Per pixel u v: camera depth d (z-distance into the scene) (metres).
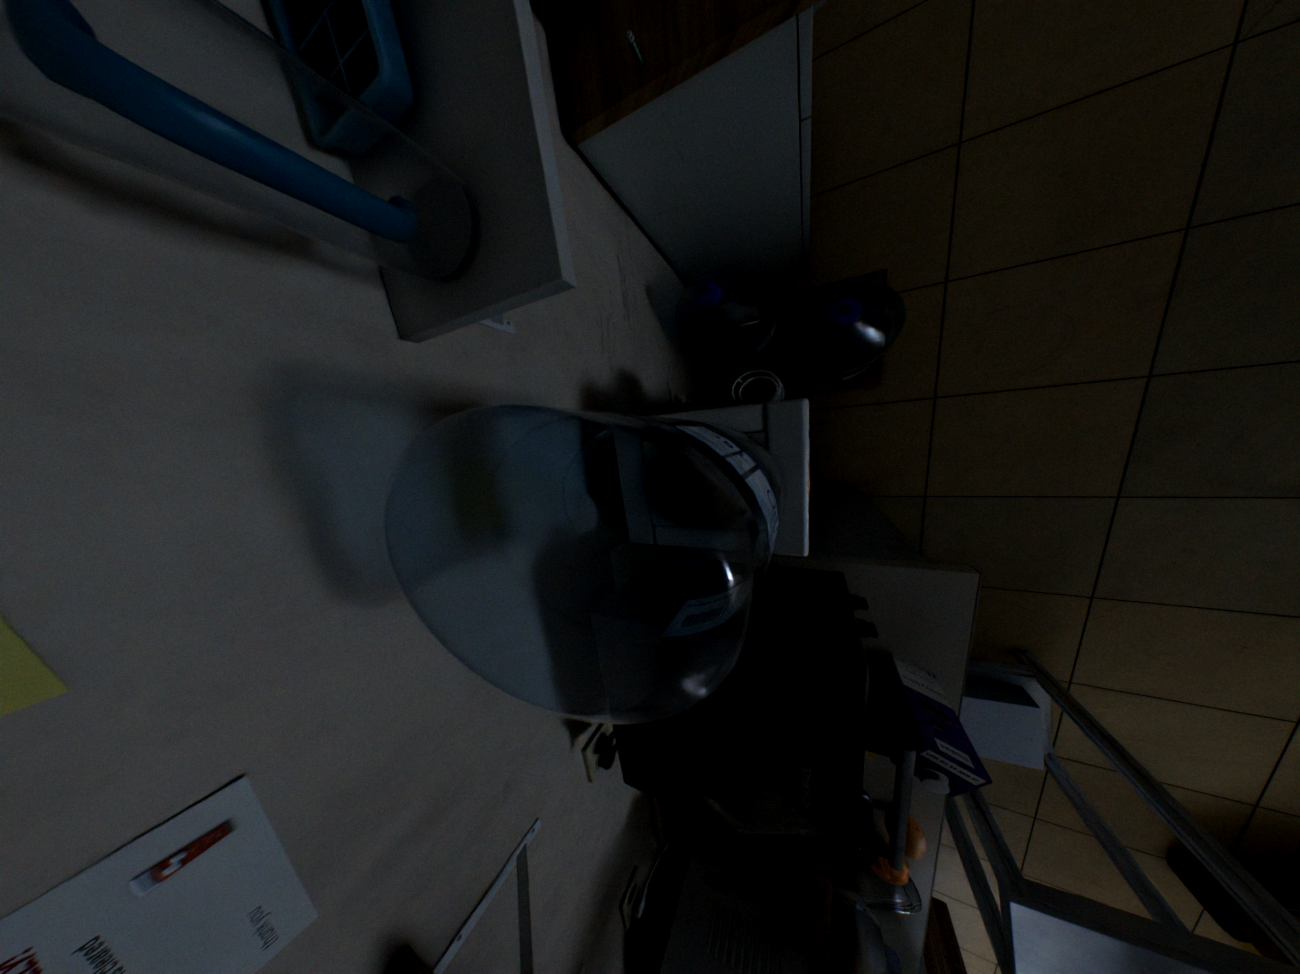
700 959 0.733
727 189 0.733
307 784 0.285
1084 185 0.855
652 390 0.923
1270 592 0.919
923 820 0.621
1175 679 1.053
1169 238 0.824
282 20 0.259
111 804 0.205
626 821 0.788
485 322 0.439
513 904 0.485
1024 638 1.192
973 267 0.981
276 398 0.269
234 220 0.249
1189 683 1.041
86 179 0.198
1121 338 0.901
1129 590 1.039
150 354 0.217
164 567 0.222
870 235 1.057
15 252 0.180
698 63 0.480
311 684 0.287
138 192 0.213
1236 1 0.705
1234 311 0.815
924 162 0.962
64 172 0.192
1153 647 1.053
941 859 1.589
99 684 0.201
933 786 0.386
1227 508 0.908
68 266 0.193
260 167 0.146
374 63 0.253
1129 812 1.209
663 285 0.995
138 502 0.213
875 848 0.397
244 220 0.253
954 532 1.190
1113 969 0.561
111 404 0.205
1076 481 1.019
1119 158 0.821
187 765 0.230
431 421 0.380
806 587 0.490
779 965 0.717
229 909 0.245
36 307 0.185
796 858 0.432
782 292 1.202
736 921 0.787
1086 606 1.094
